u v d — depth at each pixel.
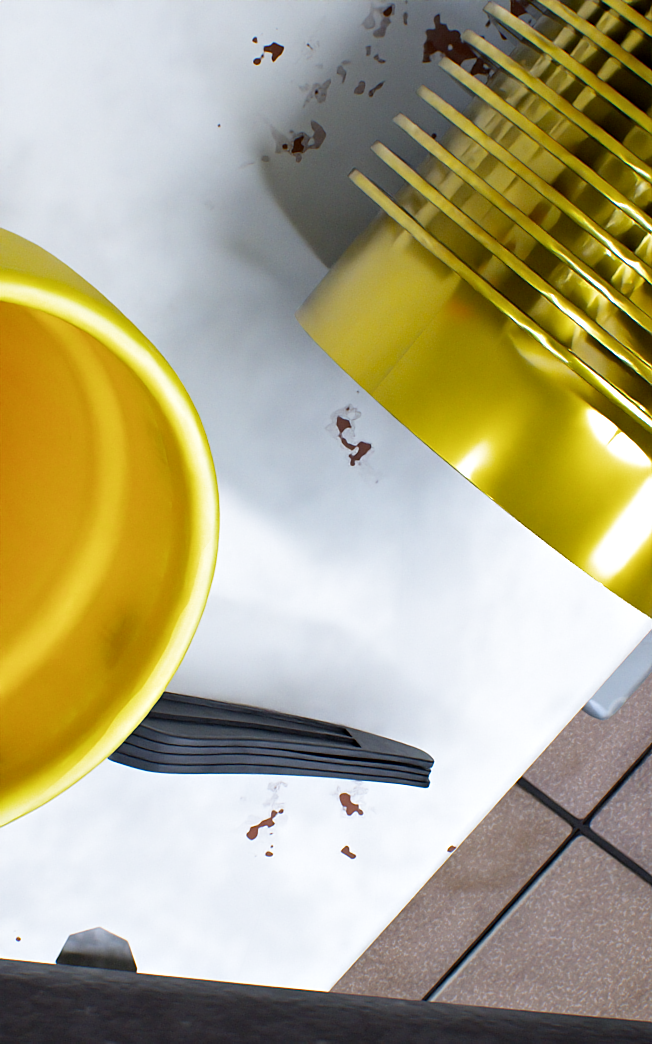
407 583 0.644
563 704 0.676
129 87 0.569
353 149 0.595
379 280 0.543
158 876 0.651
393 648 0.650
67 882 0.642
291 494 0.623
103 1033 0.083
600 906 1.879
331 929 0.676
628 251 0.513
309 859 0.665
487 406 0.526
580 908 1.873
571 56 0.536
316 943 0.676
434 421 0.529
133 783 0.638
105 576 0.526
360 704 0.653
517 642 0.663
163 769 0.613
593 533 0.531
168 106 0.574
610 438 0.526
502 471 0.527
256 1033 0.084
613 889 1.877
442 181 0.545
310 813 0.660
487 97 0.531
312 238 0.599
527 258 0.527
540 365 0.525
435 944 1.837
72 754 0.511
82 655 0.524
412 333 0.534
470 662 0.660
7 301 0.470
